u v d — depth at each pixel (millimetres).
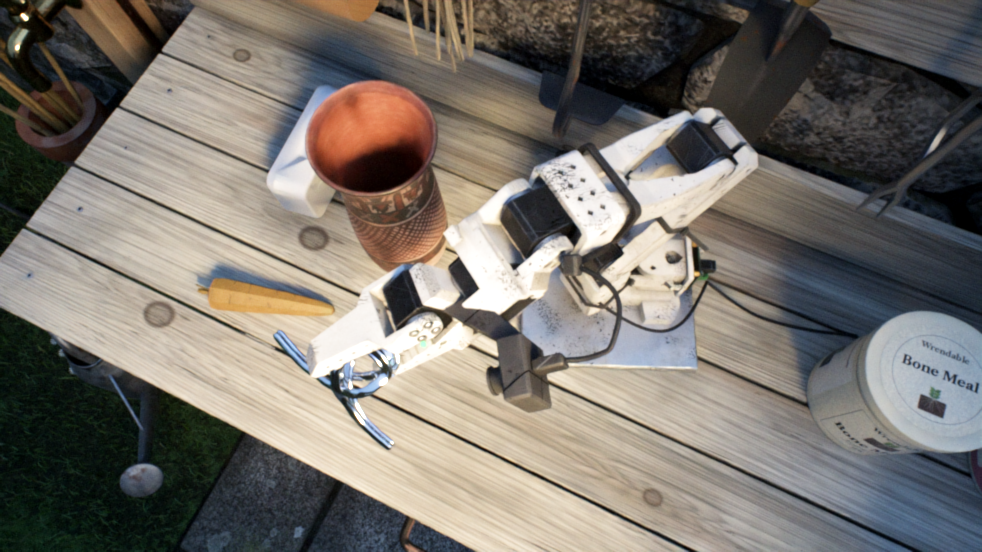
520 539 561
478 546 560
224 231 670
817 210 586
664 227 456
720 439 586
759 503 567
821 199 570
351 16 515
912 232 555
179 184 689
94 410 1408
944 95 499
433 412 601
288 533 1314
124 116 720
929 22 381
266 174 691
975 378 488
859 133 552
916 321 504
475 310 369
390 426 597
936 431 475
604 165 374
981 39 377
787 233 640
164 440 1383
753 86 446
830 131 567
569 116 552
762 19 399
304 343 626
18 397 1422
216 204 680
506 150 695
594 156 376
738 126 478
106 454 1376
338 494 1338
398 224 519
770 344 616
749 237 654
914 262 591
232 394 610
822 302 629
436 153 696
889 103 519
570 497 572
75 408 1411
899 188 445
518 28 627
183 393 612
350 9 509
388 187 613
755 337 619
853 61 505
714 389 602
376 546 1301
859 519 561
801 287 634
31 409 1412
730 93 459
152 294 647
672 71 613
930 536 555
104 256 663
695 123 411
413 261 585
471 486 577
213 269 655
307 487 1344
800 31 393
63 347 1156
